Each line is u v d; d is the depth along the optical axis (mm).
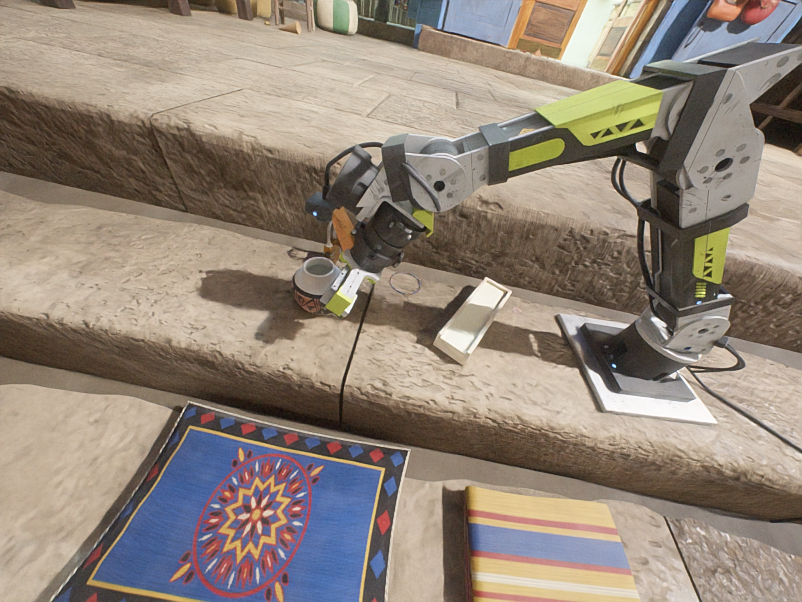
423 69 1700
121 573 298
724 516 519
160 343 388
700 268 303
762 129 2743
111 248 484
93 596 291
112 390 494
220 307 437
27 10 934
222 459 385
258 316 438
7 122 495
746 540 500
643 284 546
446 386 410
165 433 465
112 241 496
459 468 503
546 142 231
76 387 487
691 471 423
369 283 535
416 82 1245
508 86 1885
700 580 447
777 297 519
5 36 651
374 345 437
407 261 590
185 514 334
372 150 515
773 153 1973
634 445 405
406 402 392
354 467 410
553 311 572
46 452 419
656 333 424
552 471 510
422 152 278
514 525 422
